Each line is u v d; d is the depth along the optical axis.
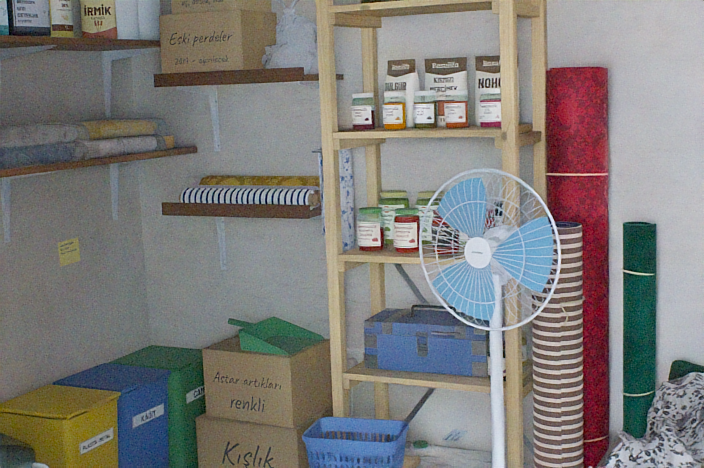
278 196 3.470
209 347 3.652
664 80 3.131
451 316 3.359
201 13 3.491
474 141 3.421
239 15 3.434
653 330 3.152
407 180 3.545
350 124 3.608
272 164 3.767
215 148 3.853
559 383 3.027
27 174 3.343
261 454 3.556
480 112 3.095
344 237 3.443
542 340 3.034
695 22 3.069
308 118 3.676
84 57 3.737
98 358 3.853
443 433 3.621
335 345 3.338
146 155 3.589
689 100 3.108
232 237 3.887
